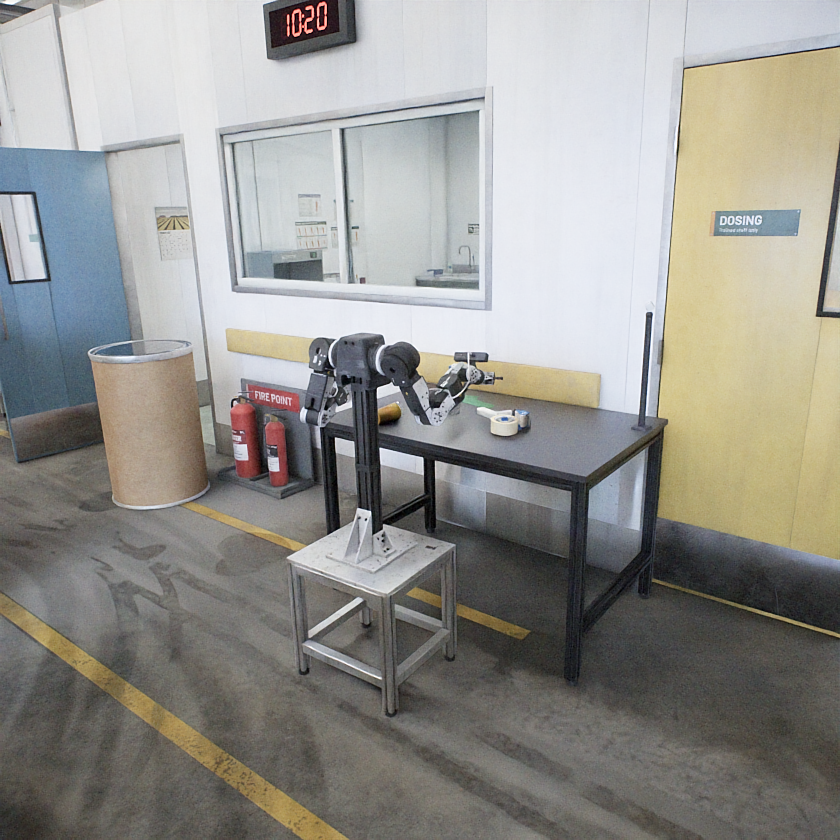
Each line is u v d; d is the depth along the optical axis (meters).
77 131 5.152
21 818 1.985
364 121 3.528
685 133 2.595
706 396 2.782
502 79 2.994
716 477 2.836
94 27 4.711
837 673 2.507
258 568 3.366
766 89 2.403
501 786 2.052
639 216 2.777
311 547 2.521
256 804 2.011
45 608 3.065
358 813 1.972
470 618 2.906
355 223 7.440
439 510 3.826
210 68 4.105
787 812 1.939
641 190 2.748
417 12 3.169
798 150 2.388
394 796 2.027
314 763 2.157
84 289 5.031
